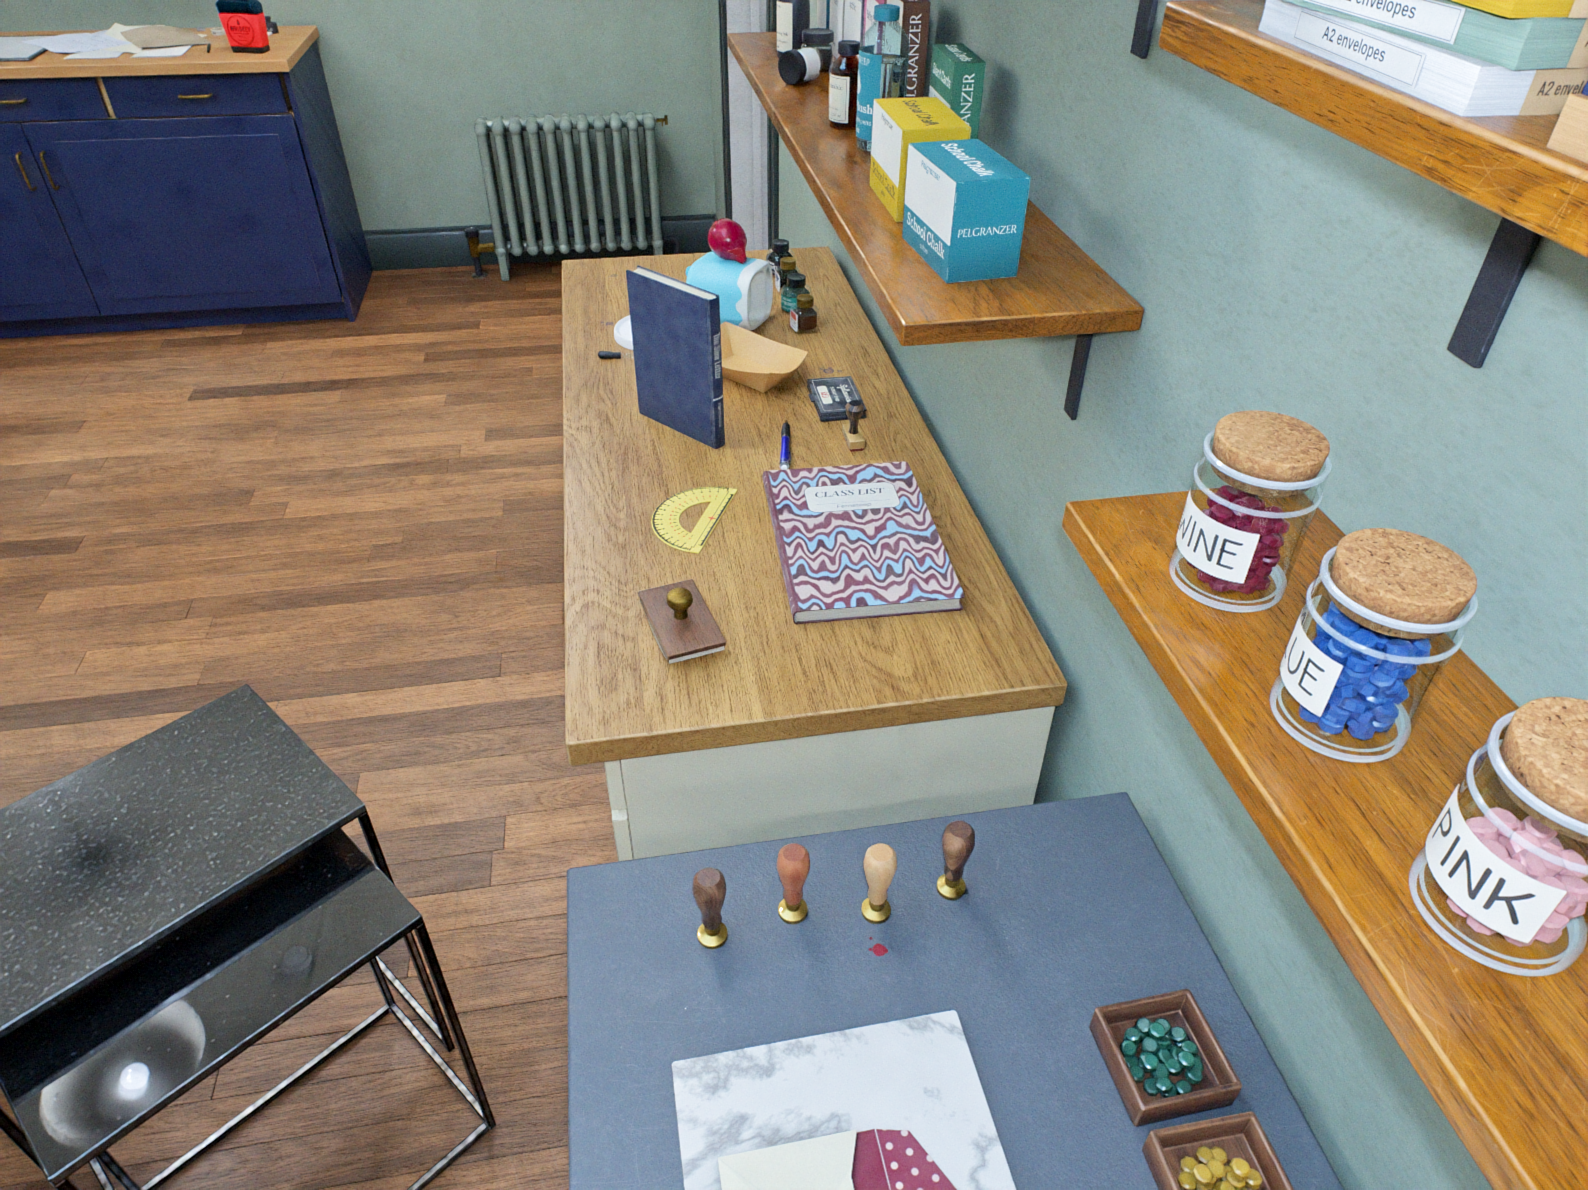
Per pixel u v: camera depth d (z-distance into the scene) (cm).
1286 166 71.5
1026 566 127.4
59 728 228.5
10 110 330.9
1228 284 79.6
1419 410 61.7
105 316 379.4
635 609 121.5
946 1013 81.3
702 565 128.3
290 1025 176.1
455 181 417.7
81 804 134.8
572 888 91.6
